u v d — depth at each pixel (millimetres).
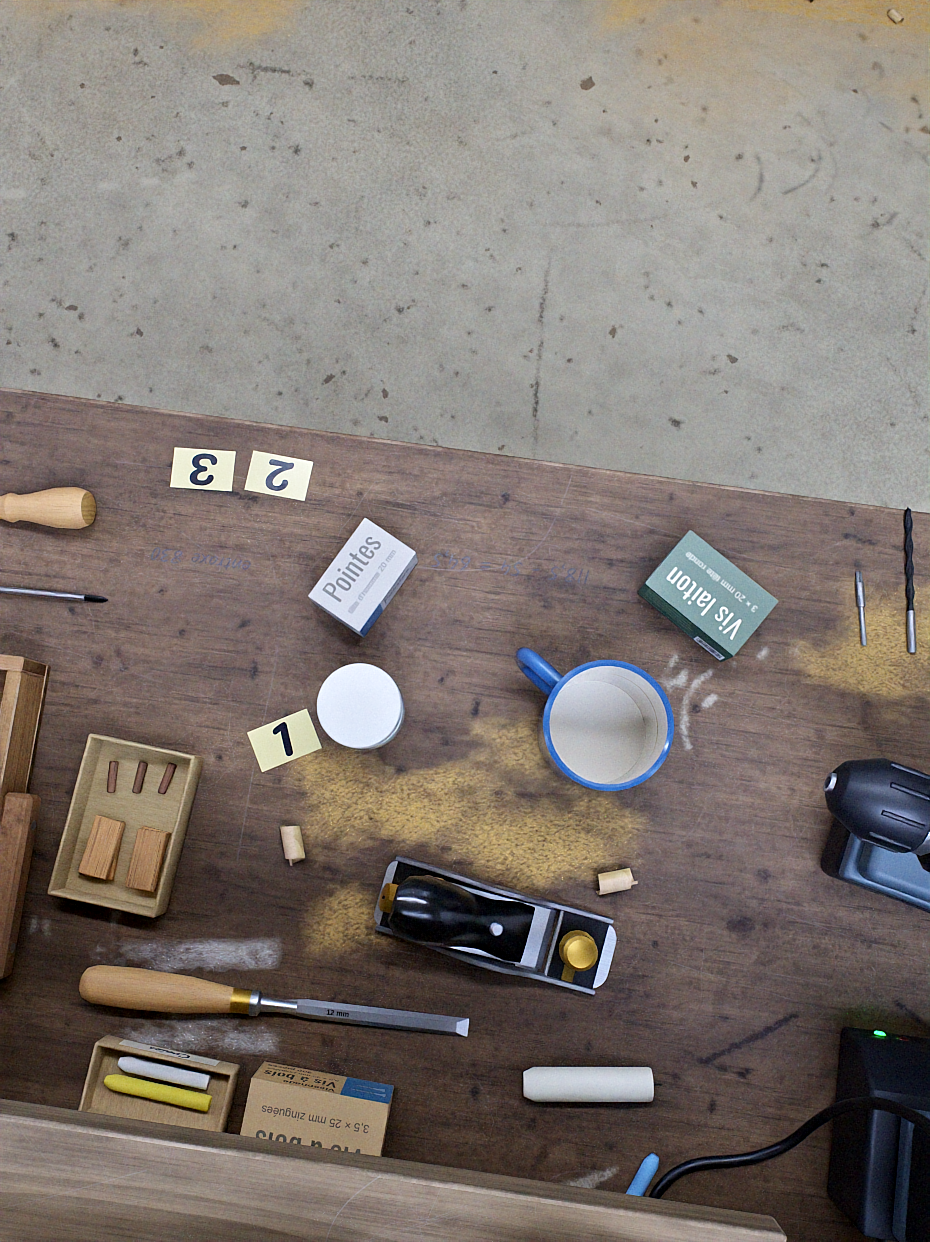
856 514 807
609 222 1762
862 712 786
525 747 783
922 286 1744
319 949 763
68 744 785
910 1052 709
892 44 1807
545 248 1756
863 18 1814
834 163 1776
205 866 772
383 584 767
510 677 791
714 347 1730
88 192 1773
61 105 1796
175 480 812
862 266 1749
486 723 786
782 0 1819
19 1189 458
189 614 798
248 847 774
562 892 768
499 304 1742
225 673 792
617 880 755
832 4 1817
